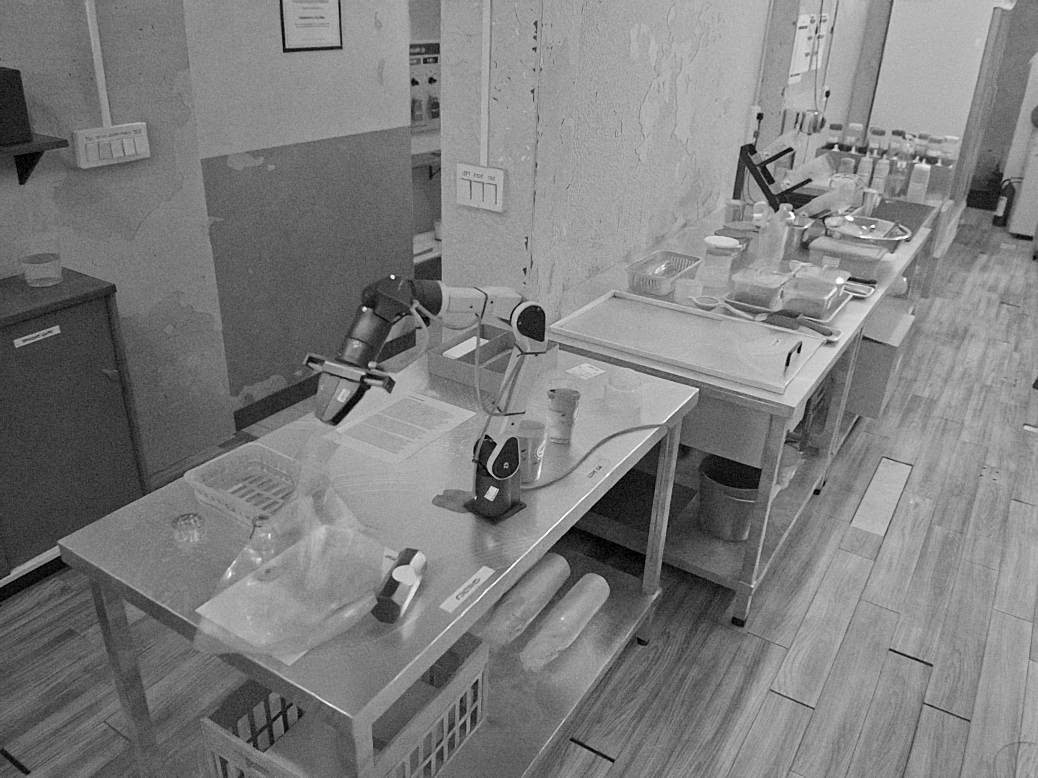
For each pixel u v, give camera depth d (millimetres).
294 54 3251
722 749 2173
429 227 4902
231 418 3494
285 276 3530
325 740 1807
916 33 5656
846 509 3224
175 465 3281
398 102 3833
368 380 1241
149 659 2357
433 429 1880
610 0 2692
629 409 2018
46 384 2456
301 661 1231
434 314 1337
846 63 5662
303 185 3478
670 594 2717
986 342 4909
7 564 2476
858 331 2835
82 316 2496
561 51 2258
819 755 2167
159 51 2765
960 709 2326
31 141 2335
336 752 1781
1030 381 4436
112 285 2515
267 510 1564
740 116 4084
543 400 2040
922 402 4124
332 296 3807
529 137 2273
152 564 1414
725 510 2649
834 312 2804
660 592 2425
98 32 2553
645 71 3053
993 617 2688
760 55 4090
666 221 3640
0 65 2346
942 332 5020
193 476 1570
